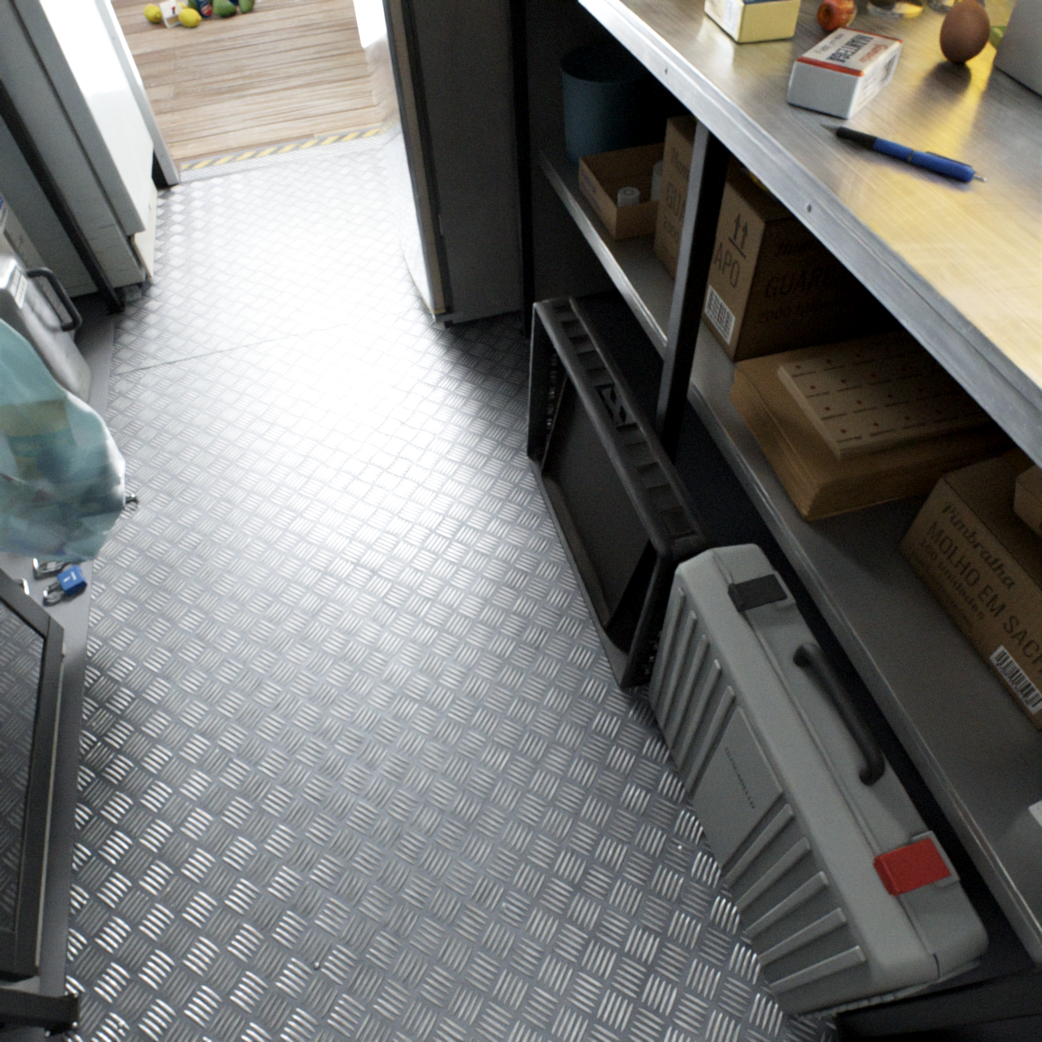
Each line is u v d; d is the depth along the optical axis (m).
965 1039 0.950
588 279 1.862
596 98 1.291
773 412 0.912
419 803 1.176
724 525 1.483
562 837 1.134
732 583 0.869
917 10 0.766
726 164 0.772
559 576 1.427
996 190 0.552
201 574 1.465
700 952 1.031
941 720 0.731
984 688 0.749
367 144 2.532
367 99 2.768
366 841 1.143
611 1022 0.984
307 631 1.375
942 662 0.769
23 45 1.554
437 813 1.164
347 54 3.050
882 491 0.884
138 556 1.498
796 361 0.949
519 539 1.484
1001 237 0.514
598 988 1.010
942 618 0.800
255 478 1.615
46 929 1.079
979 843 0.671
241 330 1.936
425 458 1.628
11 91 1.611
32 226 1.842
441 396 1.746
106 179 1.812
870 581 0.833
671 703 1.102
